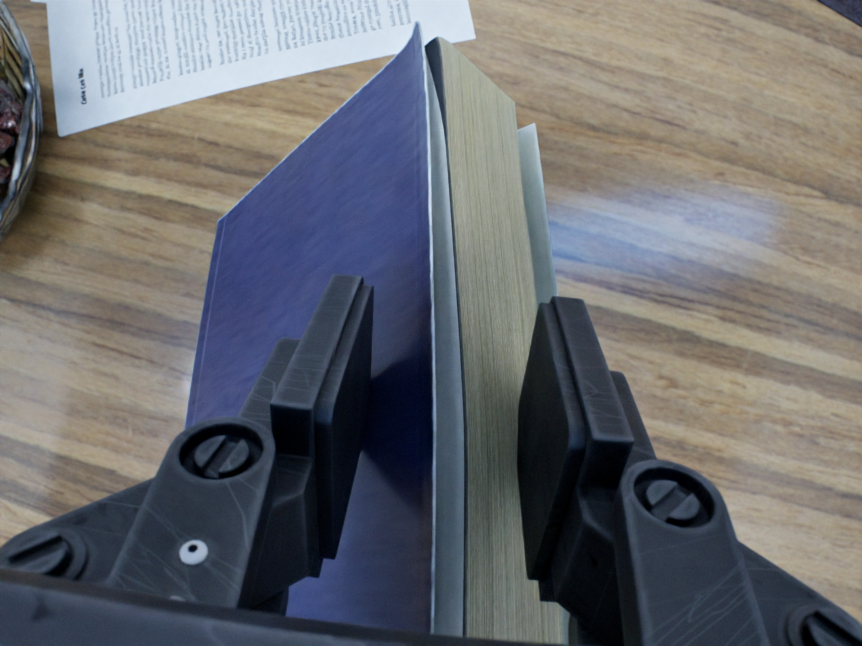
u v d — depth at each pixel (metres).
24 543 0.054
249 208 0.185
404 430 0.101
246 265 0.174
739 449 0.344
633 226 0.342
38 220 0.360
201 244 0.355
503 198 0.133
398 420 0.103
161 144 0.354
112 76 0.353
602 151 0.341
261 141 0.351
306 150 0.165
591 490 0.070
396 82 0.137
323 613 0.103
